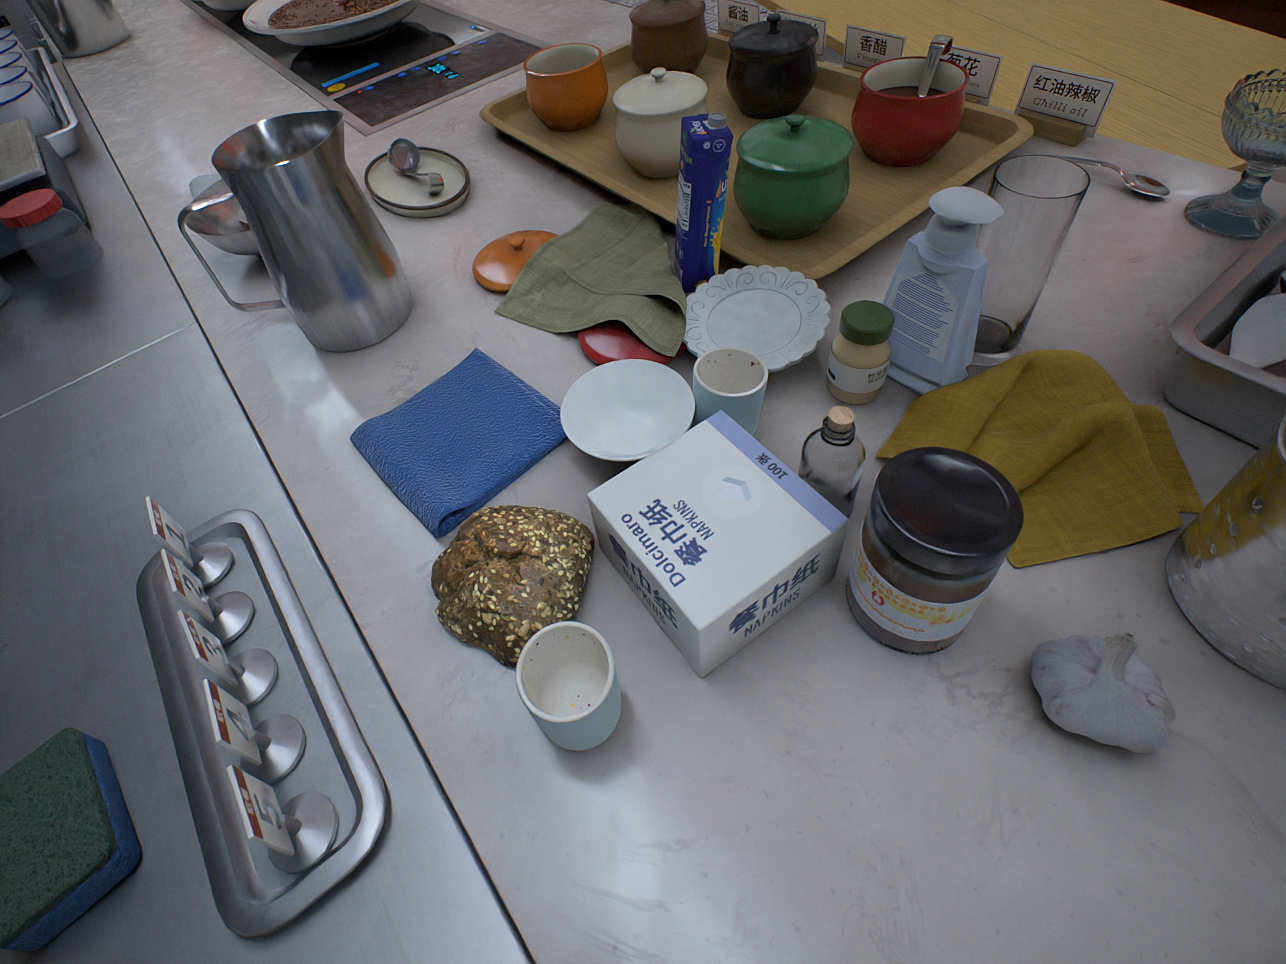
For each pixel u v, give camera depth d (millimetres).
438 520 508
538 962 336
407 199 878
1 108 1102
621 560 446
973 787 359
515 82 1113
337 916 361
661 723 403
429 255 792
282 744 415
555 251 727
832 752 380
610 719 379
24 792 398
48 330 800
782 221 669
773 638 428
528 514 478
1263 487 342
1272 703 365
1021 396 526
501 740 410
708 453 449
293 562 522
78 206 957
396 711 431
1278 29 1834
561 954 336
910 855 343
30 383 732
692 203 604
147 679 472
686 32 953
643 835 366
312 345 706
